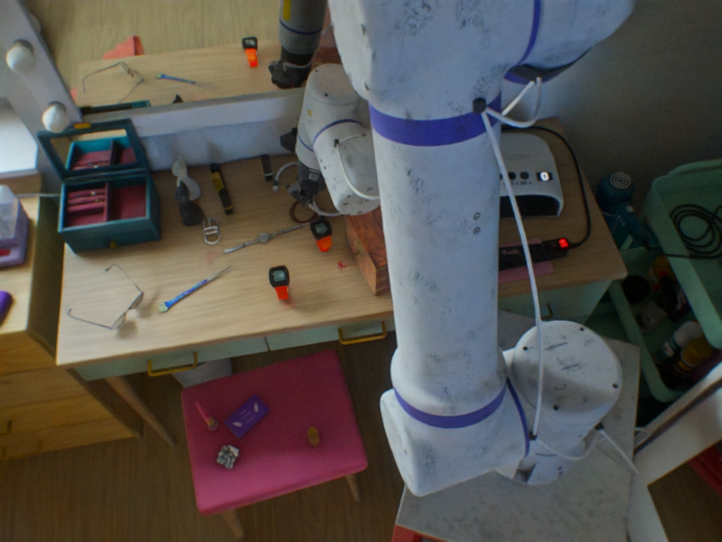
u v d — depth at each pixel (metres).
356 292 1.352
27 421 1.648
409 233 0.673
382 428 1.967
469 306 0.730
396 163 0.625
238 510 1.845
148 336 1.300
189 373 1.823
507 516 1.088
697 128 1.770
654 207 1.458
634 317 1.628
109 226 1.347
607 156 1.805
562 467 1.082
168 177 1.511
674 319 1.688
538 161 1.406
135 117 1.325
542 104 1.577
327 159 1.109
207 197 1.480
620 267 1.382
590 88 1.559
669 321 1.703
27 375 1.436
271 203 1.471
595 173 1.864
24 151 1.394
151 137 1.433
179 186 1.362
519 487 1.112
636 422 1.818
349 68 0.599
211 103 1.340
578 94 1.569
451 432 0.851
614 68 1.516
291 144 1.316
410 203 0.646
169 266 1.385
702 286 1.319
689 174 1.469
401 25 0.512
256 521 1.830
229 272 1.377
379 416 1.986
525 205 1.457
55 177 1.491
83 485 1.881
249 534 1.812
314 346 2.108
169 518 1.834
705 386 1.264
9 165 1.374
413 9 0.510
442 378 0.803
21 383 1.463
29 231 1.372
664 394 1.556
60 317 1.323
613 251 1.403
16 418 1.620
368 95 0.571
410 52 0.526
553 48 0.583
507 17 0.535
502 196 1.471
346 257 1.396
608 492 1.108
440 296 0.715
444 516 1.088
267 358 2.086
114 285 1.361
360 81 0.574
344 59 0.608
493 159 0.635
